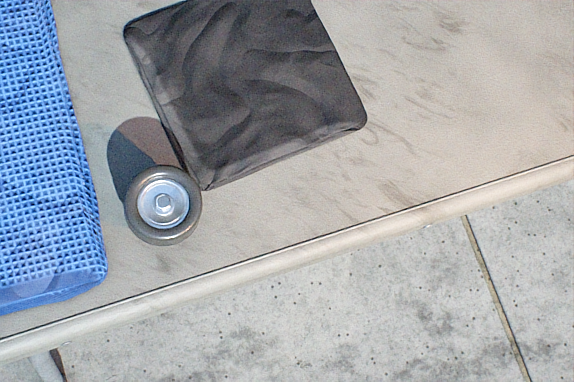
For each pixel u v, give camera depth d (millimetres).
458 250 1705
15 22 920
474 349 1667
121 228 894
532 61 977
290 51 948
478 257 1713
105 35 937
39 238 874
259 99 933
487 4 986
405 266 1689
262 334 1636
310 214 916
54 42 925
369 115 945
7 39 915
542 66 976
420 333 1664
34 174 886
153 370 1603
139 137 916
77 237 878
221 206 909
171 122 918
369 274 1679
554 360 1677
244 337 1631
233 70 937
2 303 859
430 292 1682
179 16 945
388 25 970
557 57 980
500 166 947
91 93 922
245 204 912
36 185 884
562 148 958
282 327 1642
